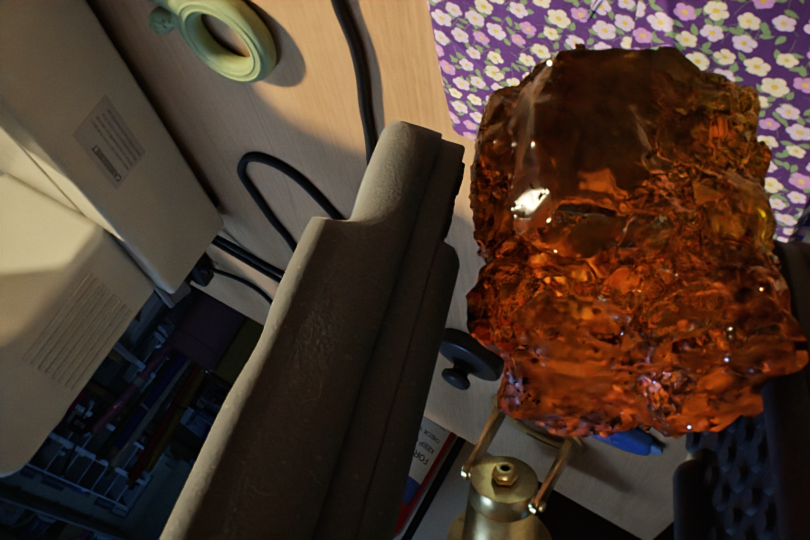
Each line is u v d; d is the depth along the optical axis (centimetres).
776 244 10.5
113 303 69.8
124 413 481.3
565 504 192.1
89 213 63.4
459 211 49.1
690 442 11.1
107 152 58.8
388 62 39.7
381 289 8.4
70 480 817.2
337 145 50.8
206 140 63.1
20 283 63.3
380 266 8.6
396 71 40.0
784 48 24.0
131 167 61.7
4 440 65.2
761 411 9.4
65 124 54.2
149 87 60.3
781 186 29.1
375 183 9.8
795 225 30.4
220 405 514.6
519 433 85.3
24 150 57.8
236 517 6.4
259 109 52.8
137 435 439.8
